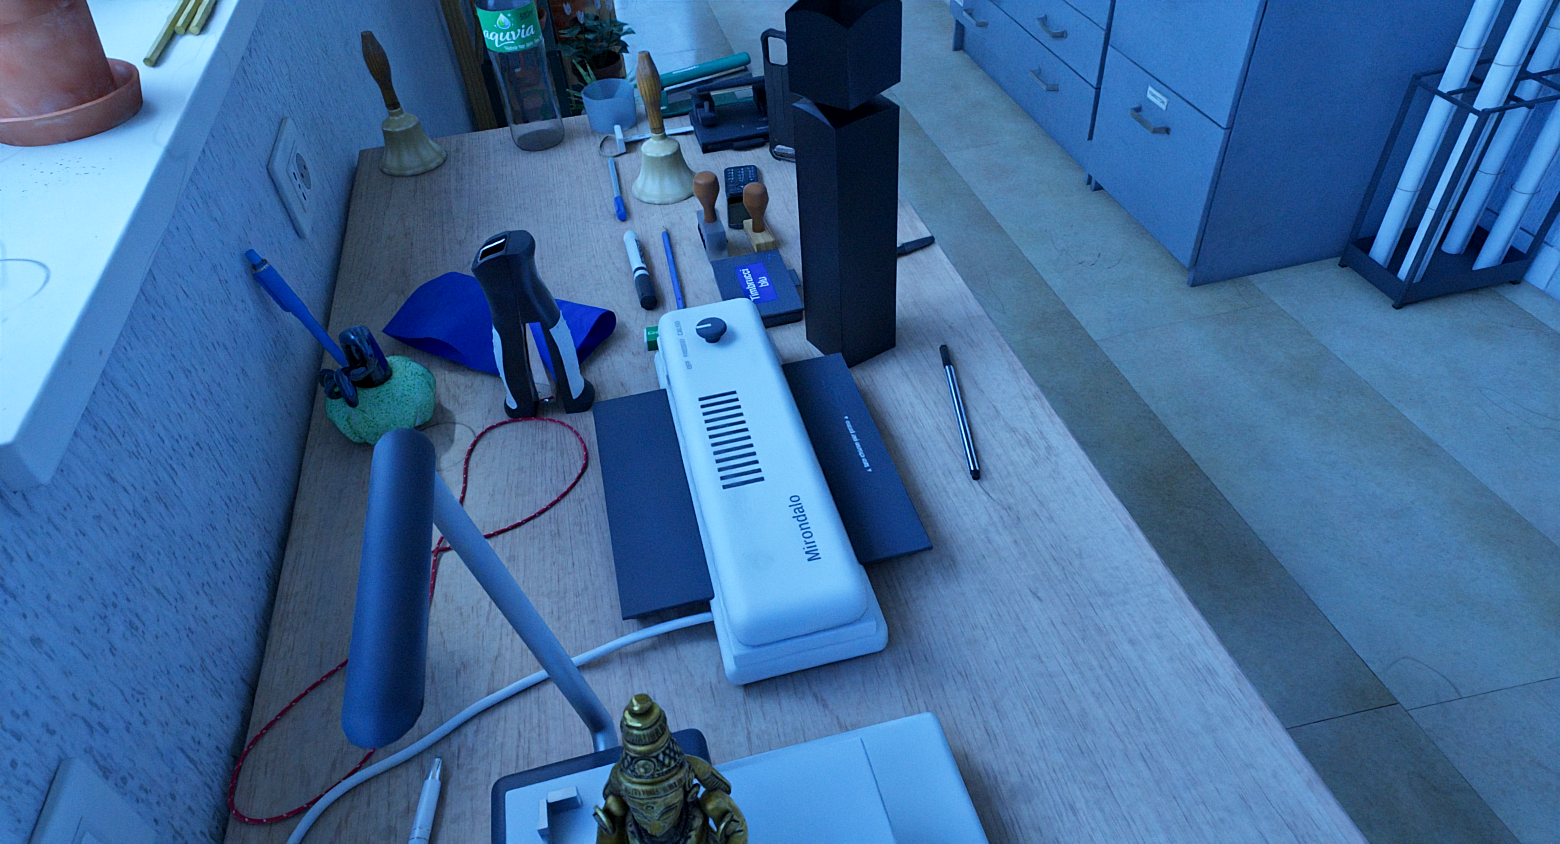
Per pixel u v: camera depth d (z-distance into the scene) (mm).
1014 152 2700
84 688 519
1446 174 1922
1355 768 1350
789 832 482
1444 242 2171
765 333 825
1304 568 1597
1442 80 1895
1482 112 1794
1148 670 636
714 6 3719
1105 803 574
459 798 607
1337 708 1415
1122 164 2315
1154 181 2199
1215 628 1524
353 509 800
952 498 759
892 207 807
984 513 745
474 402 891
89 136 736
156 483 629
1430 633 1496
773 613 606
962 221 2459
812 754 511
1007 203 2505
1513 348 1950
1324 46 1865
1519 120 1969
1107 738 604
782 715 630
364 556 354
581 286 1021
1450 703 1412
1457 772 1340
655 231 1093
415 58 2003
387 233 1131
